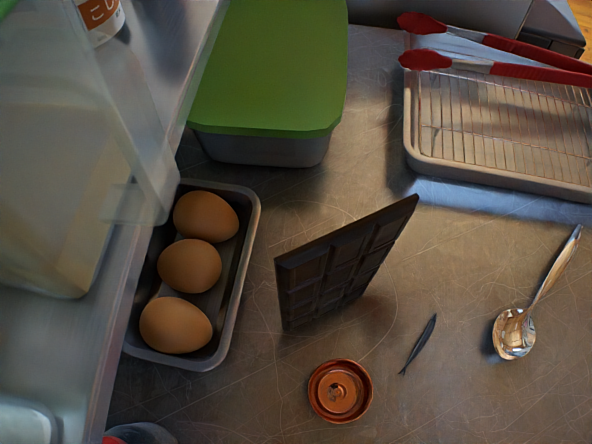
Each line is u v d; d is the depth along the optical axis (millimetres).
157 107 179
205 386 314
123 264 147
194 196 335
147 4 215
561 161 407
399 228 209
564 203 387
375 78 456
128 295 151
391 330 334
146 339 293
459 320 337
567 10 535
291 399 310
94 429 126
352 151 411
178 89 184
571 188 351
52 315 137
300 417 304
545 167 403
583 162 407
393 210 187
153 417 301
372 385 291
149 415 302
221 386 314
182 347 296
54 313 138
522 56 420
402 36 491
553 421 296
